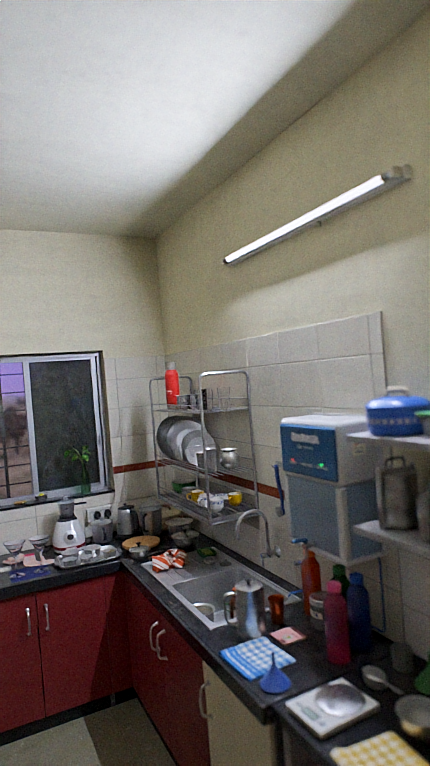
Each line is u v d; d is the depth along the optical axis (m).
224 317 2.872
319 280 2.103
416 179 1.632
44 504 3.352
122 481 3.585
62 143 2.201
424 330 1.649
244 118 2.108
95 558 3.032
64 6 1.415
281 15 1.517
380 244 1.790
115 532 3.490
